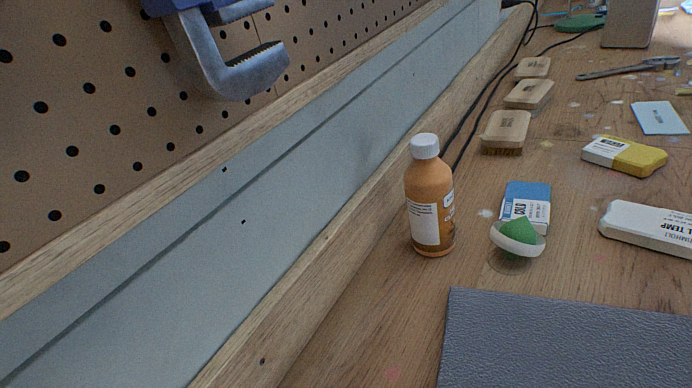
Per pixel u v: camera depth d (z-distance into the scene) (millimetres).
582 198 540
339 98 448
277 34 316
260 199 362
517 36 1181
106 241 221
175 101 248
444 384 354
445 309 433
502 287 442
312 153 420
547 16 1348
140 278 271
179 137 254
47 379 231
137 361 280
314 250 426
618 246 458
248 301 370
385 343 413
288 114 336
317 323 443
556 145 664
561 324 380
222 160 283
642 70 839
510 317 398
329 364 405
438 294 452
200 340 327
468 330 394
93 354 252
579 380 335
